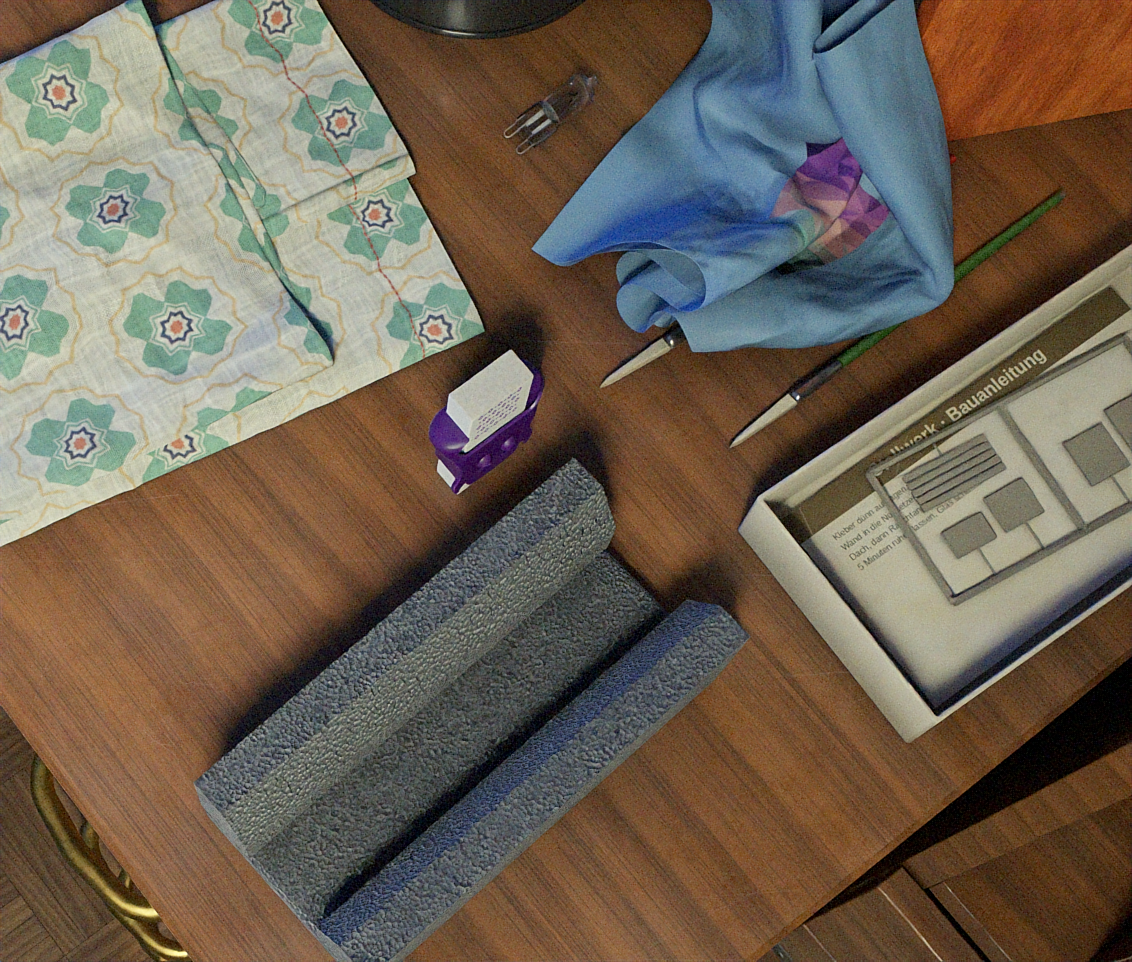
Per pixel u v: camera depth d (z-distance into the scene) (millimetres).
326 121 603
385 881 509
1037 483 573
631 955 540
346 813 539
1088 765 562
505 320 593
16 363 574
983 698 560
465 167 607
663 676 514
